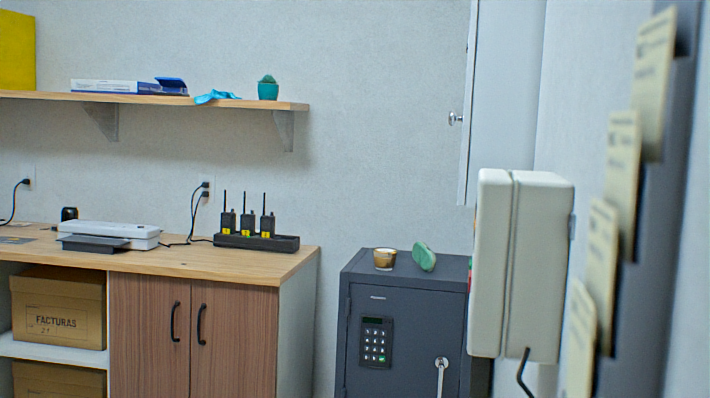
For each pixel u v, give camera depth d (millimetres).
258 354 2173
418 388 2195
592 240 470
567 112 898
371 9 2522
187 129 2712
